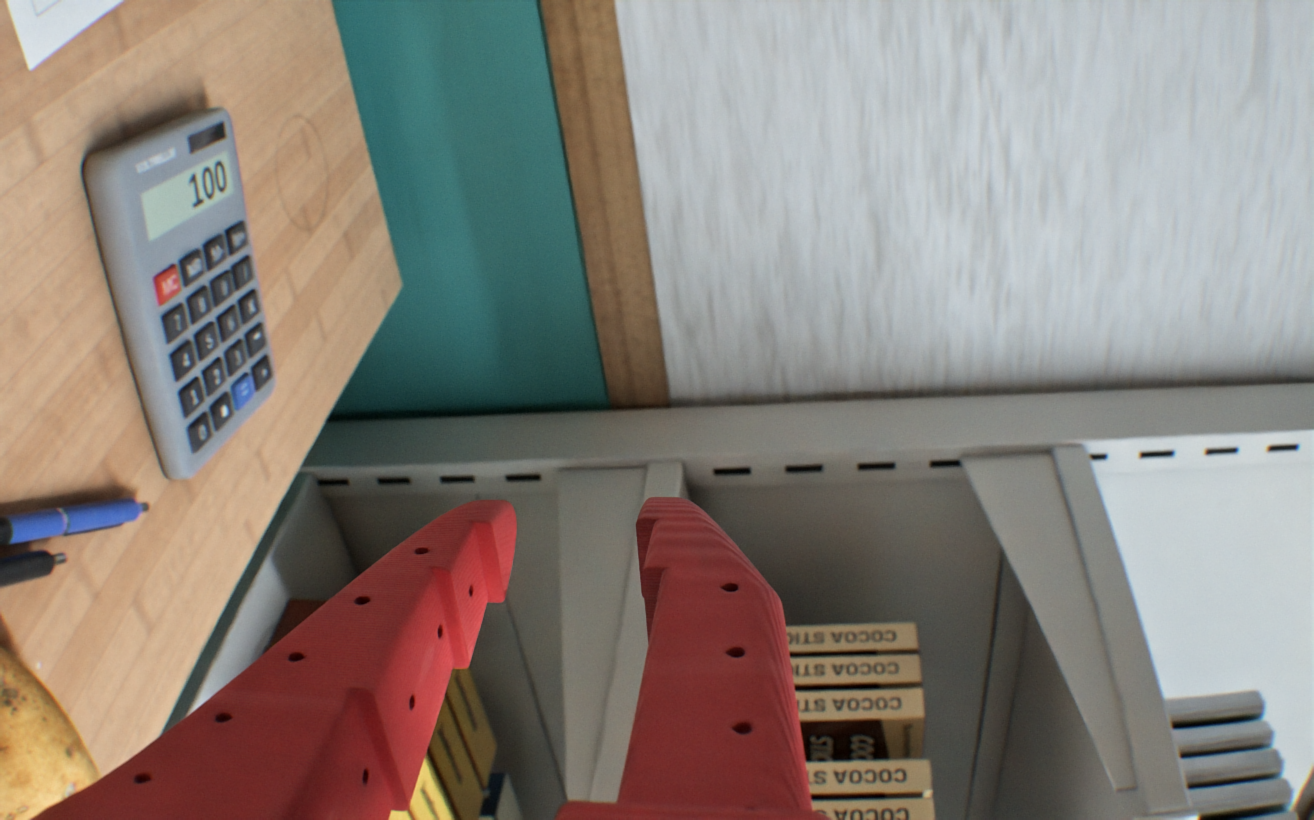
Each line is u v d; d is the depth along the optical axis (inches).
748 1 25.28
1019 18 24.66
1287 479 28.72
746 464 29.94
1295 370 29.29
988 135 26.54
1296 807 38.07
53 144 14.59
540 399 32.83
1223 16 23.73
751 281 29.78
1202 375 29.82
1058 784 27.23
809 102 26.62
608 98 26.87
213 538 19.06
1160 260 27.90
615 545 27.82
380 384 33.14
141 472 16.90
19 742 11.09
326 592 32.20
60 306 14.87
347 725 3.63
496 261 30.22
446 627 4.55
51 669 14.15
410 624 4.11
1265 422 27.76
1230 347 29.15
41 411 14.37
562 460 30.56
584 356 31.77
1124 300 28.75
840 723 25.65
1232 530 30.02
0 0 12.99
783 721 3.47
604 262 29.63
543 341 31.61
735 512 31.50
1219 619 32.17
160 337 16.60
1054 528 26.17
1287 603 31.52
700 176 28.13
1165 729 20.50
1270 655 32.96
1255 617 31.99
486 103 27.50
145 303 16.16
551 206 29.06
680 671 3.71
